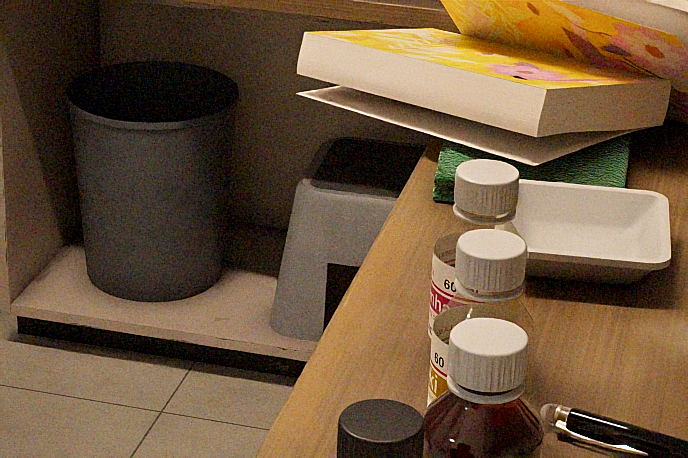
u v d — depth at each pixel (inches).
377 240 38.52
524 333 25.94
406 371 33.40
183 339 101.35
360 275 36.95
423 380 33.12
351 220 98.09
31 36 100.93
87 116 99.44
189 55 110.55
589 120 41.31
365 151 103.68
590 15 42.22
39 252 106.67
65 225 110.28
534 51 45.99
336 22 90.98
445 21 88.15
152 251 102.42
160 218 101.42
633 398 32.80
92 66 111.05
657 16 41.76
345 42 43.97
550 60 44.61
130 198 100.78
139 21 110.44
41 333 106.07
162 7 109.65
